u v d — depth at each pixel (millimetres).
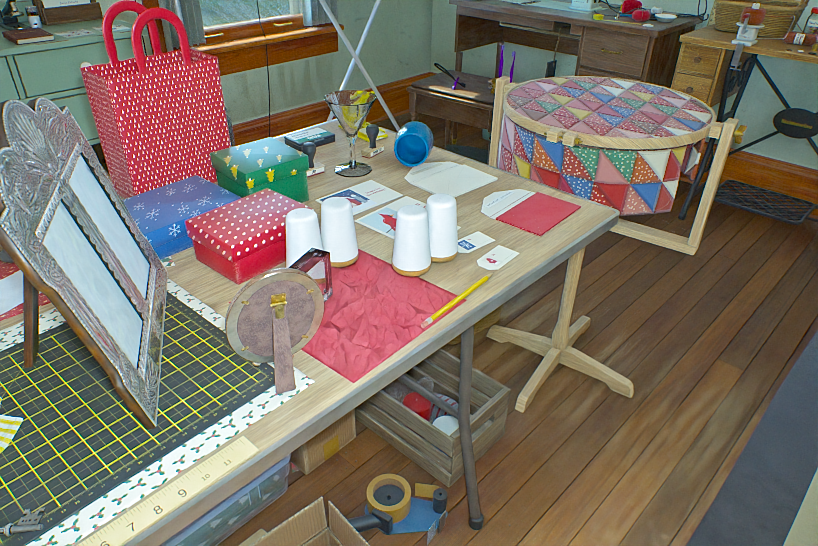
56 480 594
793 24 2344
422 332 801
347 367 742
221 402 685
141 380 659
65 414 667
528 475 1512
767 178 2778
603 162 1264
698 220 1398
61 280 563
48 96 2004
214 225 899
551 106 1404
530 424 1655
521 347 1930
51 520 557
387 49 3601
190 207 981
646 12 2513
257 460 621
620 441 1608
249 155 1078
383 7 3454
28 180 573
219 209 943
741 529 1386
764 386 1792
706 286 2238
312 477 1499
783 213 2748
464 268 937
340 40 3323
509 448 1584
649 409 1708
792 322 2058
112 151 1075
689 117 1347
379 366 744
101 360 599
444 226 914
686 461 1555
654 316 2078
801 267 2358
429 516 1408
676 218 2694
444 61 3835
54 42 1944
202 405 681
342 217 891
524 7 2811
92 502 576
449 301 862
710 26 2531
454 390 1763
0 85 1892
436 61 3880
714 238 2545
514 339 1906
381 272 924
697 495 1468
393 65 3688
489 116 2631
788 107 2525
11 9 2013
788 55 2153
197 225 899
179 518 569
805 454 1572
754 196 2847
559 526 1393
